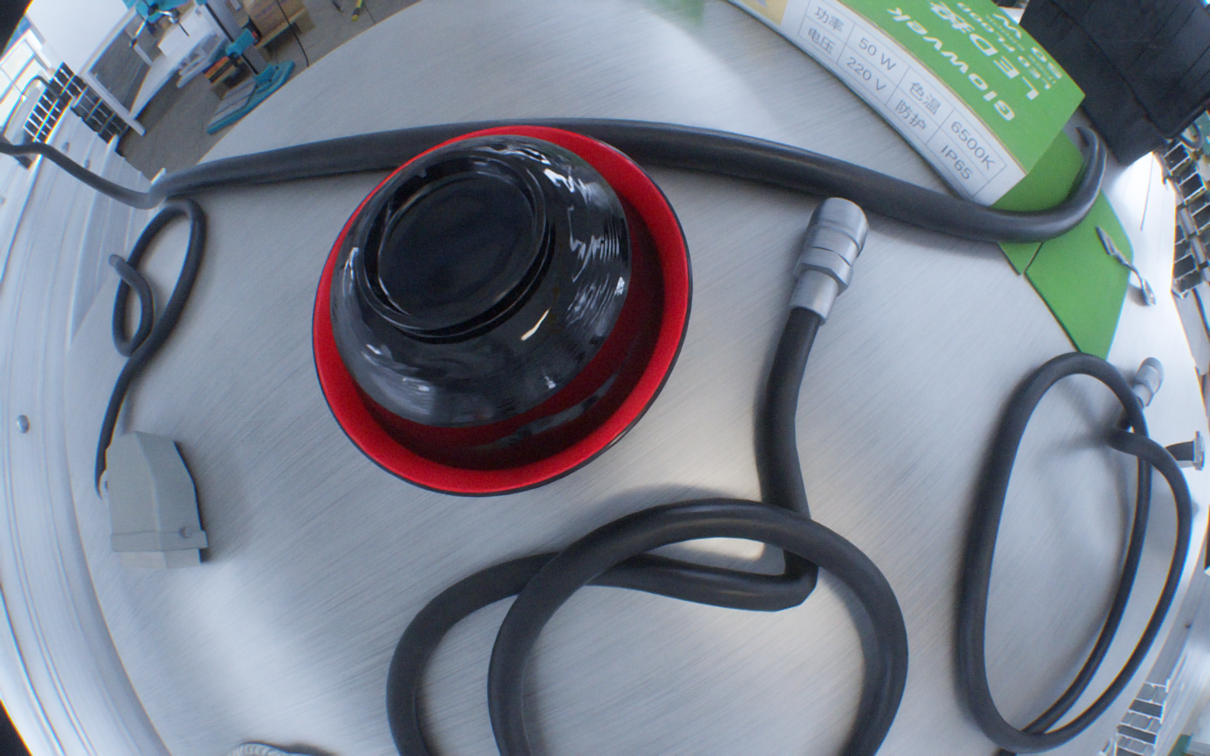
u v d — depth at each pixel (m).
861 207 0.213
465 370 0.102
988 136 0.172
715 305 0.202
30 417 0.141
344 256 0.111
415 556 0.176
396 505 0.181
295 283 0.204
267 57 1.201
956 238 0.216
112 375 0.189
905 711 0.158
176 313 0.194
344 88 0.240
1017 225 0.194
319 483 0.181
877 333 0.201
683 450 0.188
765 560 0.178
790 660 0.168
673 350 0.127
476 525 0.180
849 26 0.200
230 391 0.190
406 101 0.233
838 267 0.180
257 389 0.190
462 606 0.158
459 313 0.096
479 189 0.111
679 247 0.134
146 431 0.181
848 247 0.182
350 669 0.161
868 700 0.161
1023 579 0.172
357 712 0.155
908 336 0.201
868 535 0.180
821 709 0.161
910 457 0.188
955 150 0.201
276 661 0.157
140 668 0.134
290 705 0.151
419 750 0.144
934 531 0.180
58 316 0.225
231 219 0.216
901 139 0.232
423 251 0.107
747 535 0.149
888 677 0.148
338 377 0.129
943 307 0.205
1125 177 0.472
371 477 0.183
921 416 0.192
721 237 0.210
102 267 0.350
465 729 0.157
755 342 0.199
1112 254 0.223
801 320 0.183
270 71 1.083
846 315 0.203
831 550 0.146
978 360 0.199
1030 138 0.169
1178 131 0.234
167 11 0.438
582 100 0.230
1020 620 0.166
